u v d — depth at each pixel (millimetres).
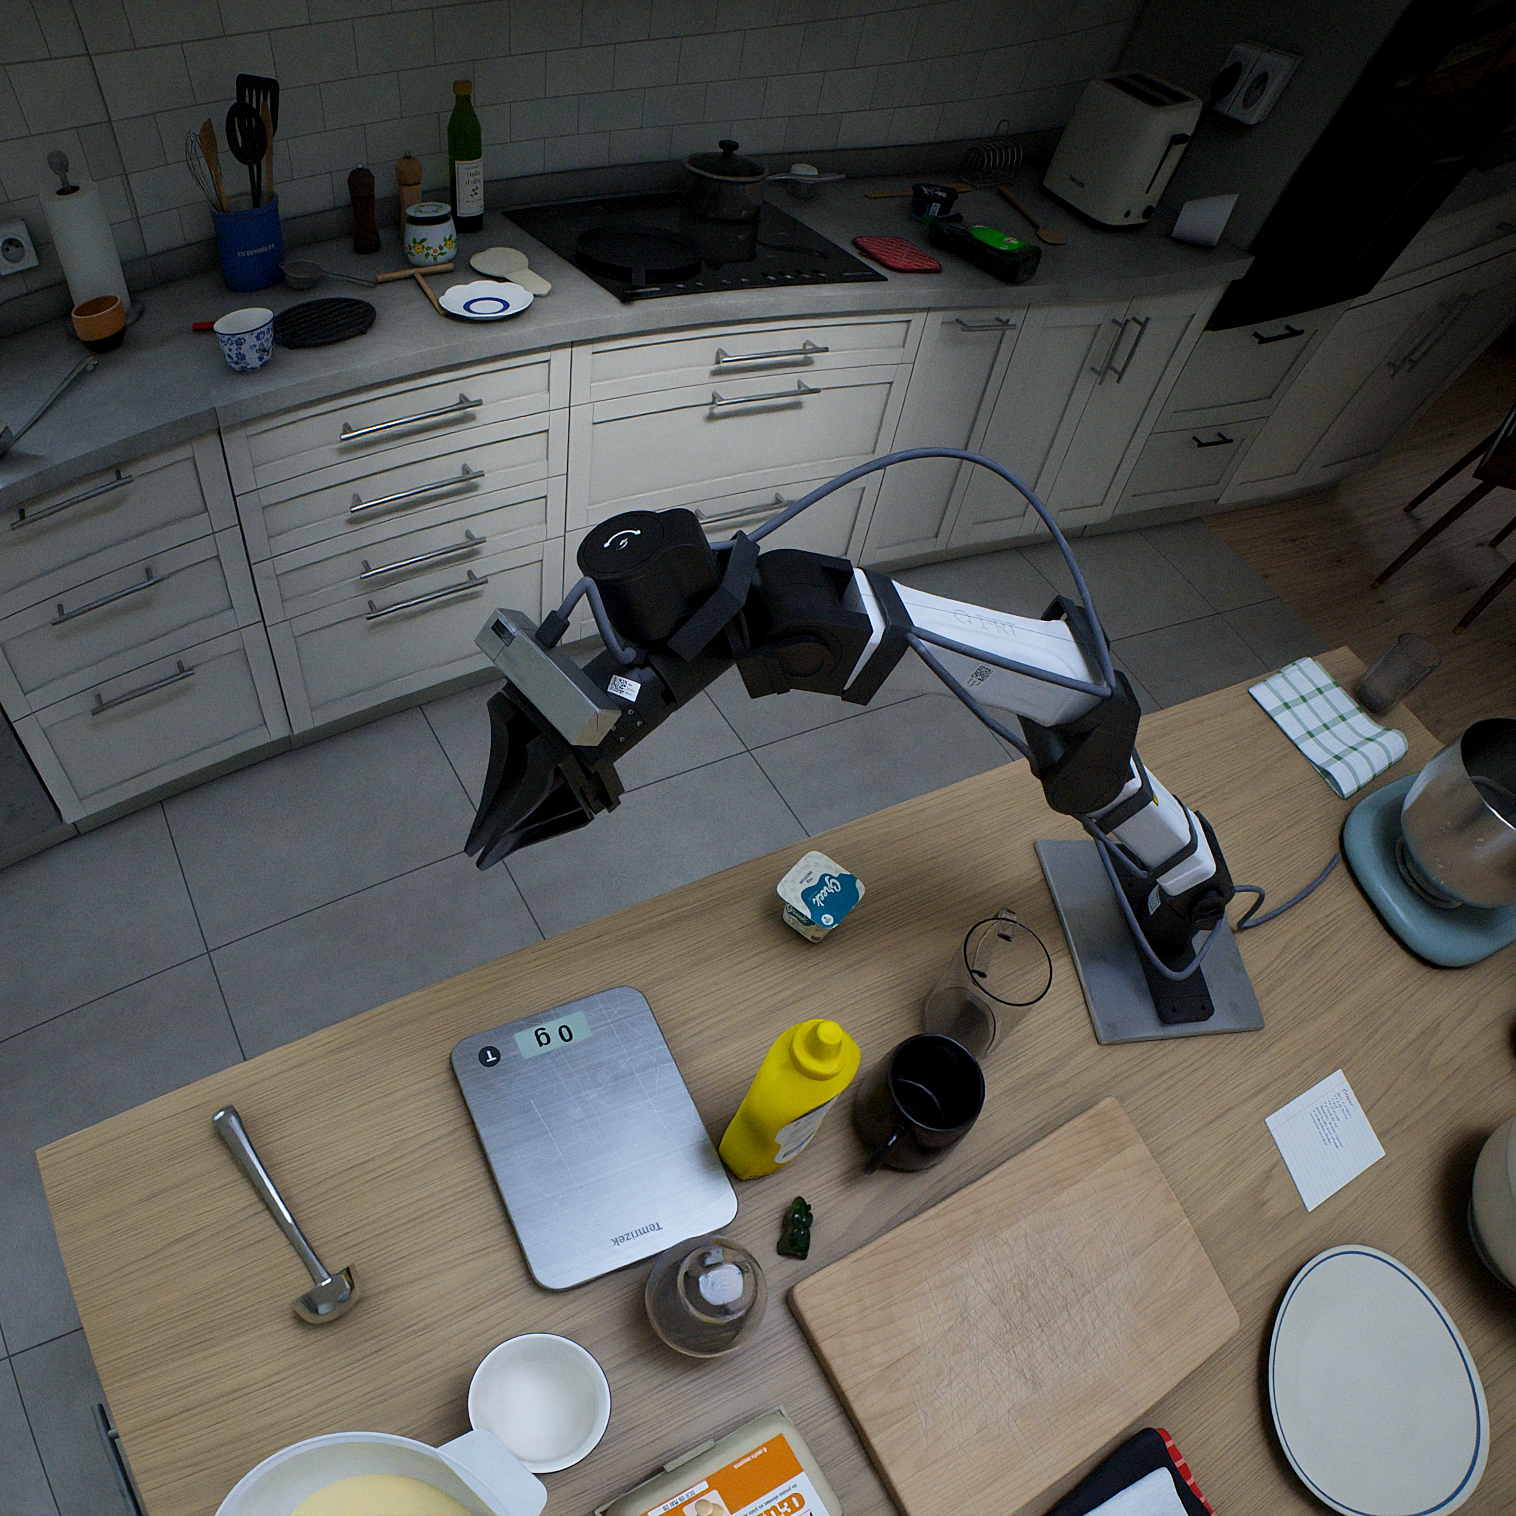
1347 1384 717
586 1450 643
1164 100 1621
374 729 2177
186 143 1246
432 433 1528
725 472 1867
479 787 2110
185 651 1710
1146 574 2544
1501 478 2254
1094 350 1834
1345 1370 723
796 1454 659
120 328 1372
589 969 894
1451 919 903
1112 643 2387
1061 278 1632
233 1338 757
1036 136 1880
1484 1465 668
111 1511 1501
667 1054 841
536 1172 798
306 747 2156
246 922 1970
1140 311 1771
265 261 1439
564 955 899
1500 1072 859
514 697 575
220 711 1885
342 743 2160
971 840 961
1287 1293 742
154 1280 774
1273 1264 775
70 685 1644
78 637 1574
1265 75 1626
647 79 1520
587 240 1555
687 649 564
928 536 2273
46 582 1438
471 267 1507
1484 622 2581
